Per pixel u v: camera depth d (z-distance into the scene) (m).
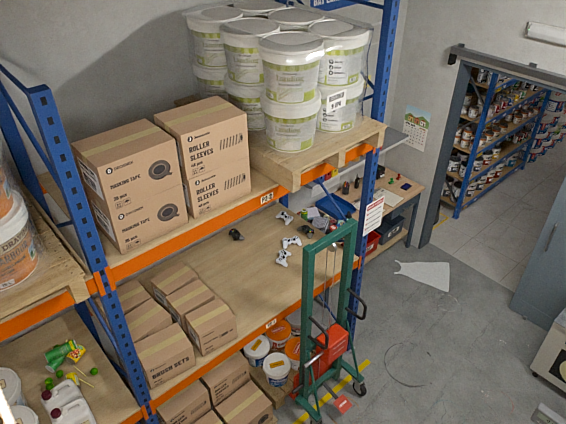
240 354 3.739
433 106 4.672
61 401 2.531
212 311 3.013
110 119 2.958
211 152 2.237
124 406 2.729
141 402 2.702
